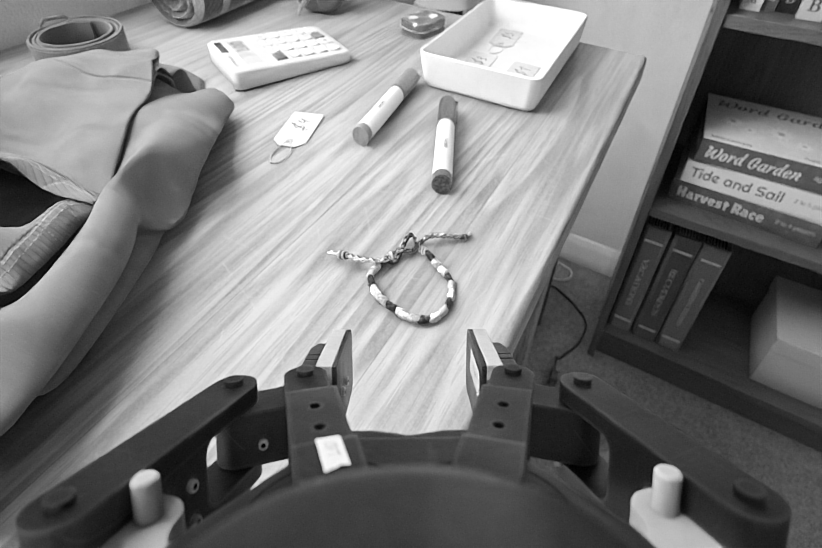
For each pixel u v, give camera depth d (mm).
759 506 80
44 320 230
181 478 100
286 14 686
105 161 334
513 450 82
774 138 869
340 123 464
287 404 103
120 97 377
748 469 1034
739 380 1083
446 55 562
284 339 280
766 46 948
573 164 420
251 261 326
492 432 92
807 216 853
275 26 650
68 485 85
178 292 305
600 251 1414
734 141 859
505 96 484
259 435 124
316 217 361
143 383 258
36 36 522
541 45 608
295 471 76
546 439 127
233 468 123
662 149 874
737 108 952
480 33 631
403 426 243
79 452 231
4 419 205
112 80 391
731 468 90
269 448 125
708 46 755
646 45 1079
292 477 89
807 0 700
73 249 259
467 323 291
